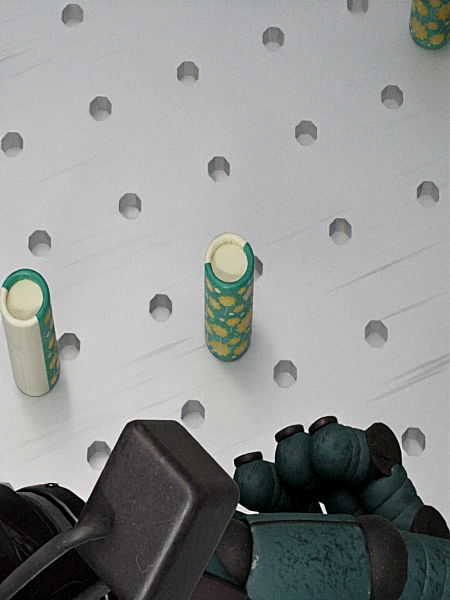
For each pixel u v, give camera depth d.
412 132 0.943
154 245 0.919
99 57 0.960
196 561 0.360
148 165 0.936
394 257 0.917
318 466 0.524
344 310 0.906
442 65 0.958
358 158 0.938
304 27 0.967
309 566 0.475
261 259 0.917
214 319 0.866
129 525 0.351
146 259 0.916
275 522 0.480
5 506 0.432
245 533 0.476
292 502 0.549
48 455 0.878
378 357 0.897
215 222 0.924
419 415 0.886
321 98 0.951
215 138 0.942
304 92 0.952
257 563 0.471
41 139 0.942
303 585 0.473
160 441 0.353
